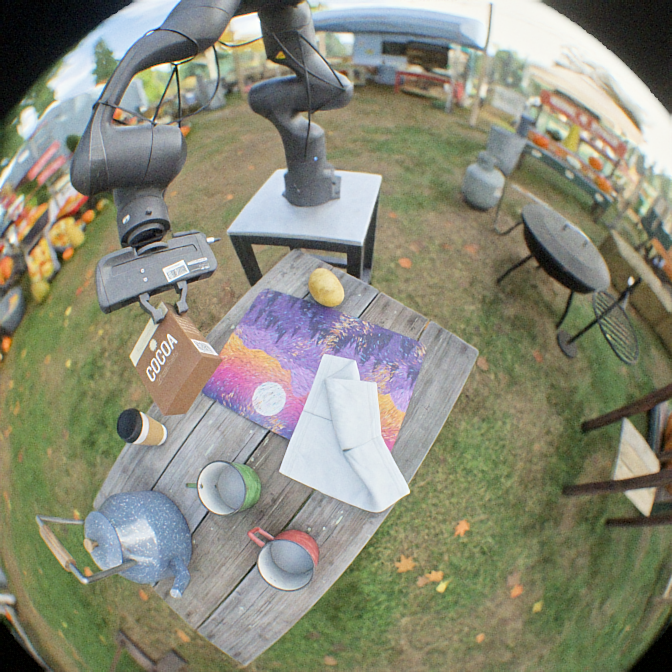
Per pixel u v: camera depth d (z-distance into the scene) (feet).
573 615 1.685
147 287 0.949
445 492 2.951
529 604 2.081
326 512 1.336
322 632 2.247
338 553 1.241
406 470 1.410
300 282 1.930
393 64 12.655
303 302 1.844
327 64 0.865
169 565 0.969
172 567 0.948
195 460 1.451
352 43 11.943
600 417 2.672
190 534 1.250
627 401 3.141
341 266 3.836
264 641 0.983
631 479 1.467
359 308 1.822
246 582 1.161
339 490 1.374
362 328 1.748
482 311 3.952
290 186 2.022
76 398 3.536
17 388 3.687
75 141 4.512
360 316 1.851
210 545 1.246
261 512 1.337
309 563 1.204
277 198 2.245
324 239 2.001
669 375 3.224
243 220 2.127
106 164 0.504
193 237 1.120
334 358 1.663
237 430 1.523
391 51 11.639
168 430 1.523
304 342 1.721
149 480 1.389
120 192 0.784
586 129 3.301
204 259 1.164
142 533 0.918
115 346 3.880
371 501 1.311
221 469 1.376
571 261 2.510
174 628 2.068
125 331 4.039
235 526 1.301
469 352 1.674
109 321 4.186
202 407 1.582
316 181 1.937
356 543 1.261
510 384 3.445
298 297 1.876
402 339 1.710
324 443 1.468
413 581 2.517
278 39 0.630
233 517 1.322
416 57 11.301
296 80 1.043
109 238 5.605
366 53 12.898
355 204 2.148
